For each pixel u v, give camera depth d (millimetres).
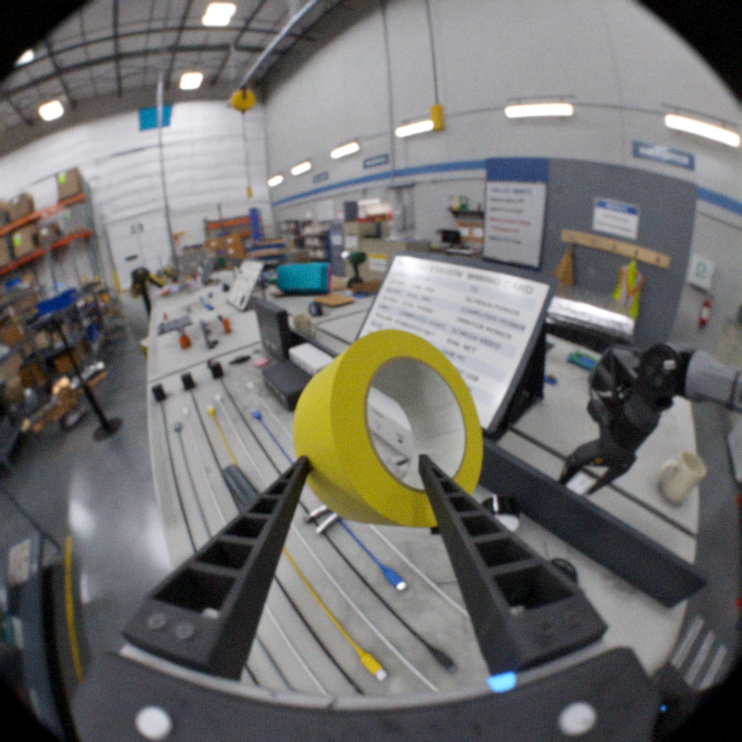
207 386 866
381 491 128
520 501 433
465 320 566
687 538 278
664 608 199
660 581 216
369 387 145
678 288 1173
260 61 1319
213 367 884
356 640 286
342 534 437
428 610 318
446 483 117
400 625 302
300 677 238
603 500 421
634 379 247
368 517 136
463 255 5027
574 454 347
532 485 403
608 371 290
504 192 1998
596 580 295
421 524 133
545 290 457
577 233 1668
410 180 5792
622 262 1480
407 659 259
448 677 230
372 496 124
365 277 4003
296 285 1732
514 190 1918
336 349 1054
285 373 802
